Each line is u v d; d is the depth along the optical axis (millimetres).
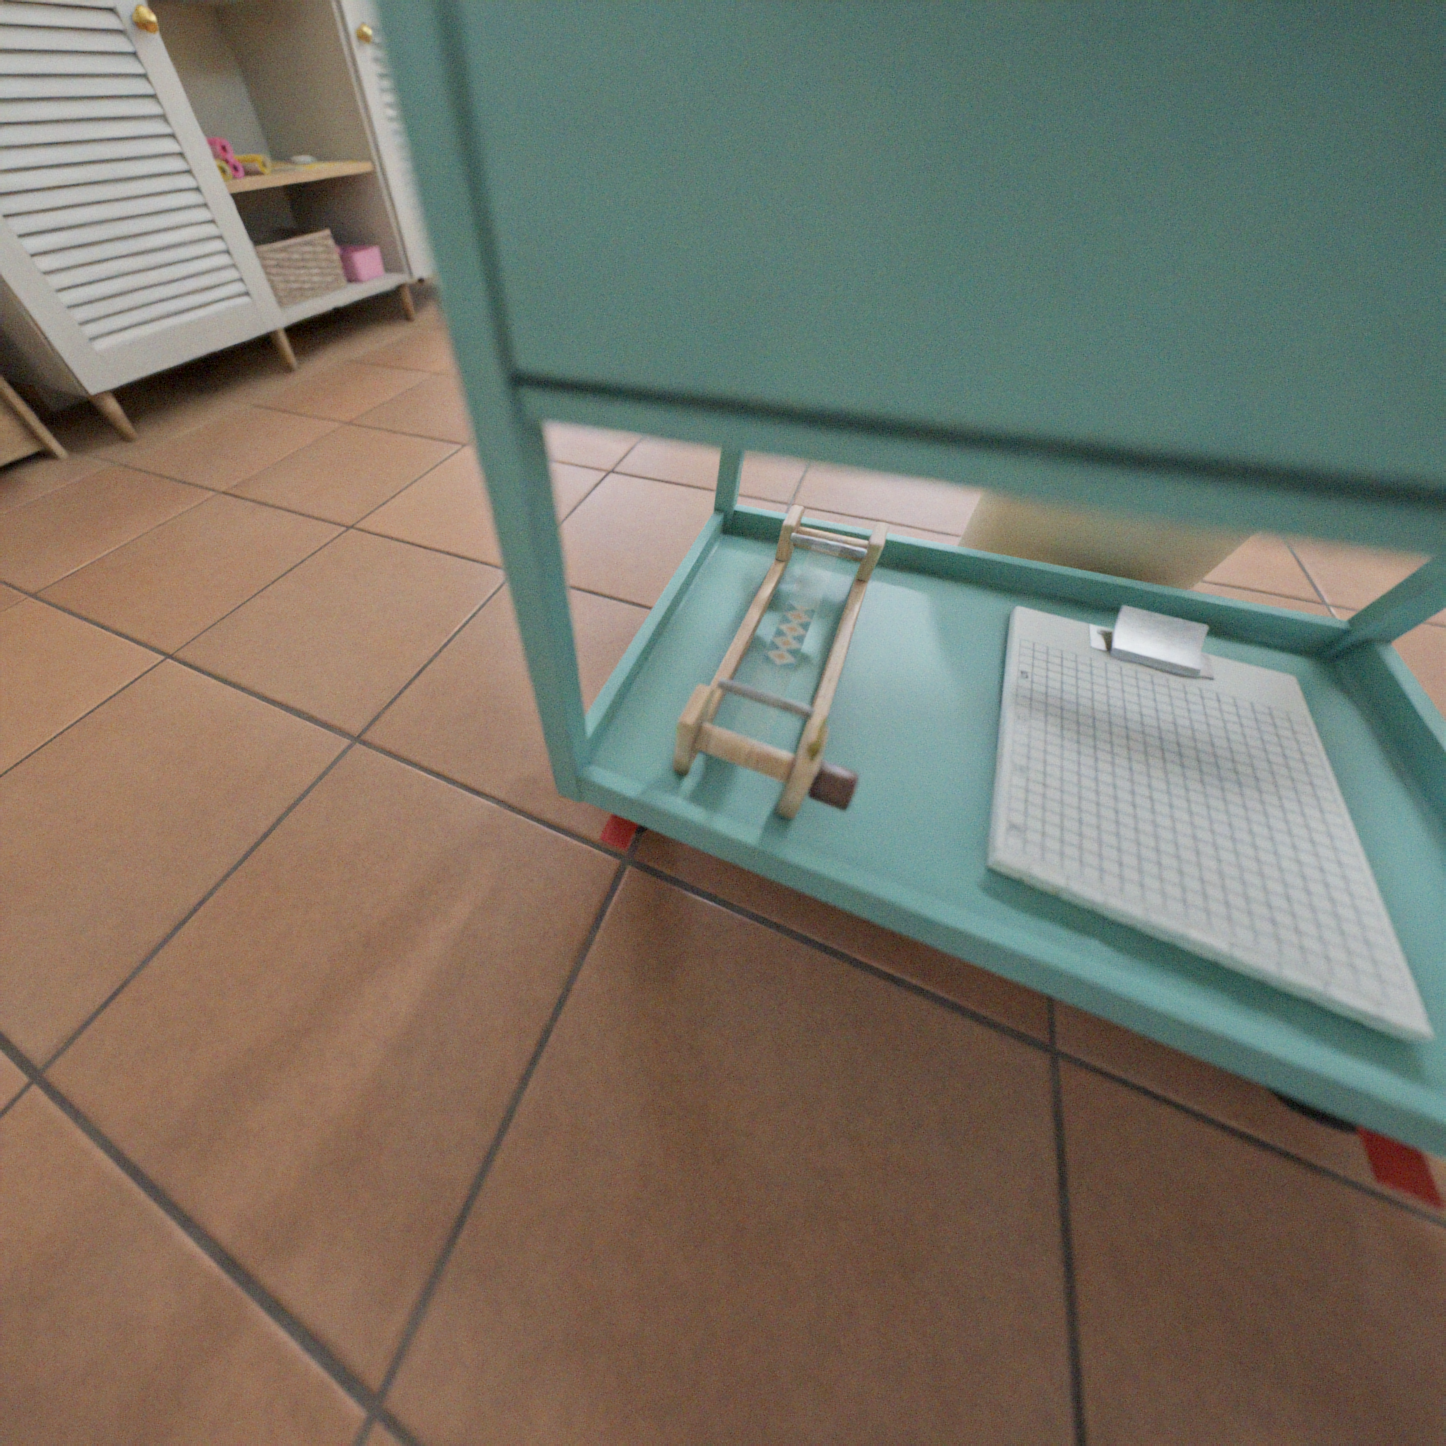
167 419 1229
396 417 1173
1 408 1027
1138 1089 348
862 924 422
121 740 586
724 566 547
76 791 543
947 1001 386
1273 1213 307
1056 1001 382
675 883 453
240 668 654
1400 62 71
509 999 398
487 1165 338
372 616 710
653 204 117
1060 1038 367
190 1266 313
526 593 237
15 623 737
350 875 469
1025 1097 346
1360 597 646
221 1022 397
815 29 91
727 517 576
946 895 317
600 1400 273
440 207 138
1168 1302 286
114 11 919
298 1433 271
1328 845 315
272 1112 359
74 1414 278
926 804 358
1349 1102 240
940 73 88
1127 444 111
